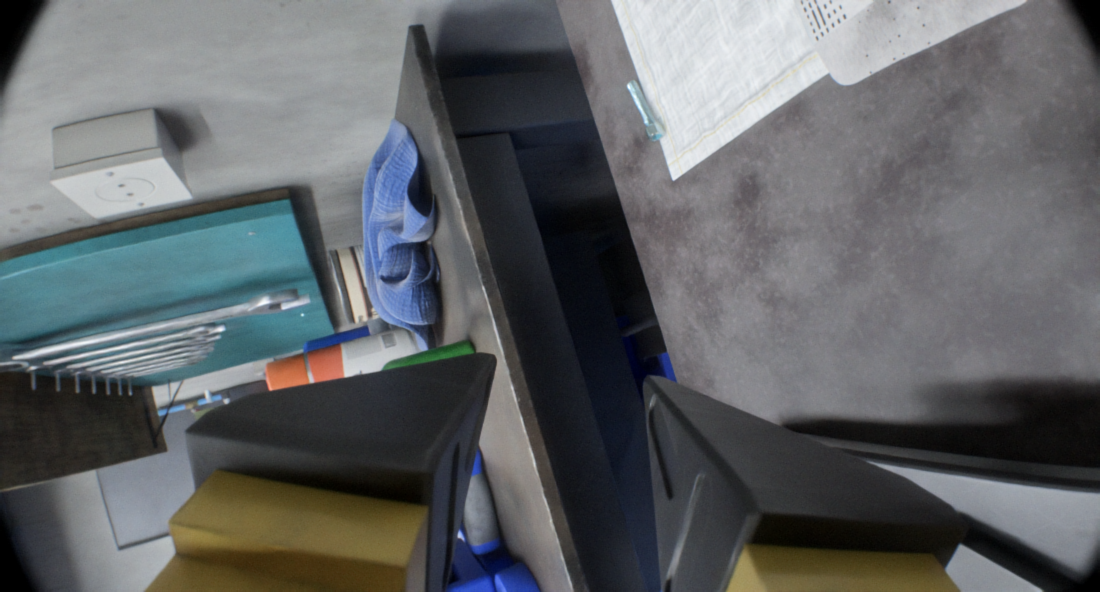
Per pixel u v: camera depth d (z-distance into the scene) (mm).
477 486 478
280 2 307
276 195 565
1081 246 123
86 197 360
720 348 278
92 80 302
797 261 219
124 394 1347
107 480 2217
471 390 79
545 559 369
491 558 491
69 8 236
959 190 152
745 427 79
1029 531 111
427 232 421
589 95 334
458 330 445
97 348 819
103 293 583
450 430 61
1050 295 134
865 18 162
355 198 671
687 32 240
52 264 454
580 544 381
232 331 1049
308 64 378
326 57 377
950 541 52
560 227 1210
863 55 166
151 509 2269
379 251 448
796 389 236
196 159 450
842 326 205
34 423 861
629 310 989
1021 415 148
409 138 422
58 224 459
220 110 393
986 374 156
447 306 463
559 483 384
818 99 190
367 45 380
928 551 52
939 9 140
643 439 885
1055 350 135
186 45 311
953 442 171
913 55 153
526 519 390
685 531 71
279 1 305
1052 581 102
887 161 171
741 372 268
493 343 352
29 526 2813
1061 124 120
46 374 866
